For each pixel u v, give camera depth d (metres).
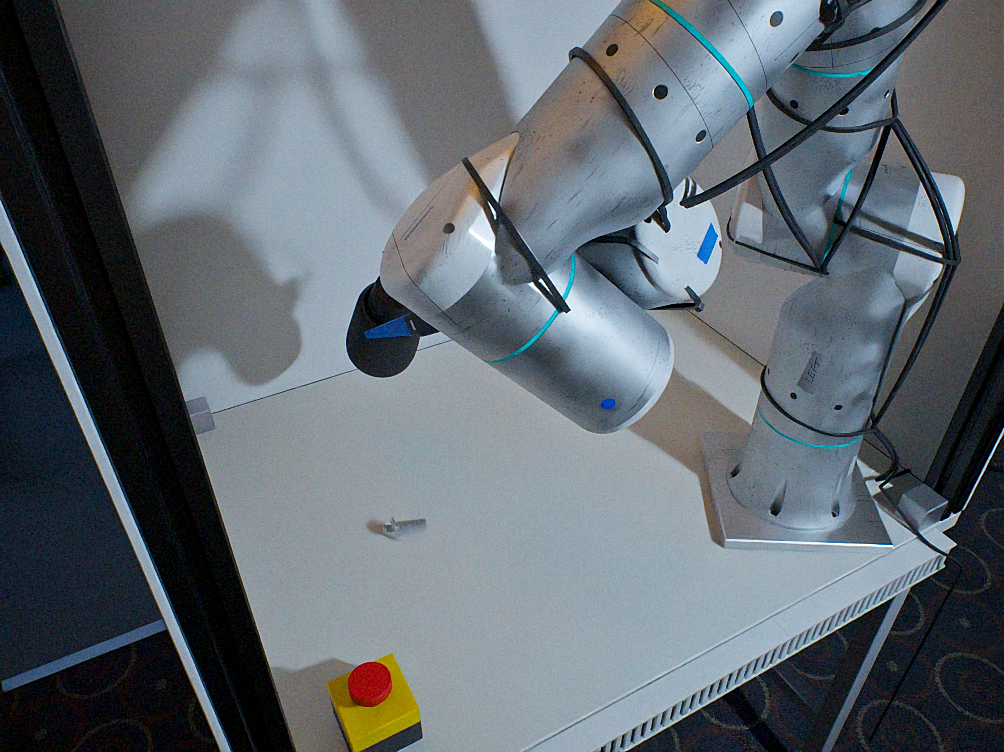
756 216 0.779
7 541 1.911
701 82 0.449
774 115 0.689
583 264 0.538
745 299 1.234
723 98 0.458
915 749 1.489
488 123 1.121
